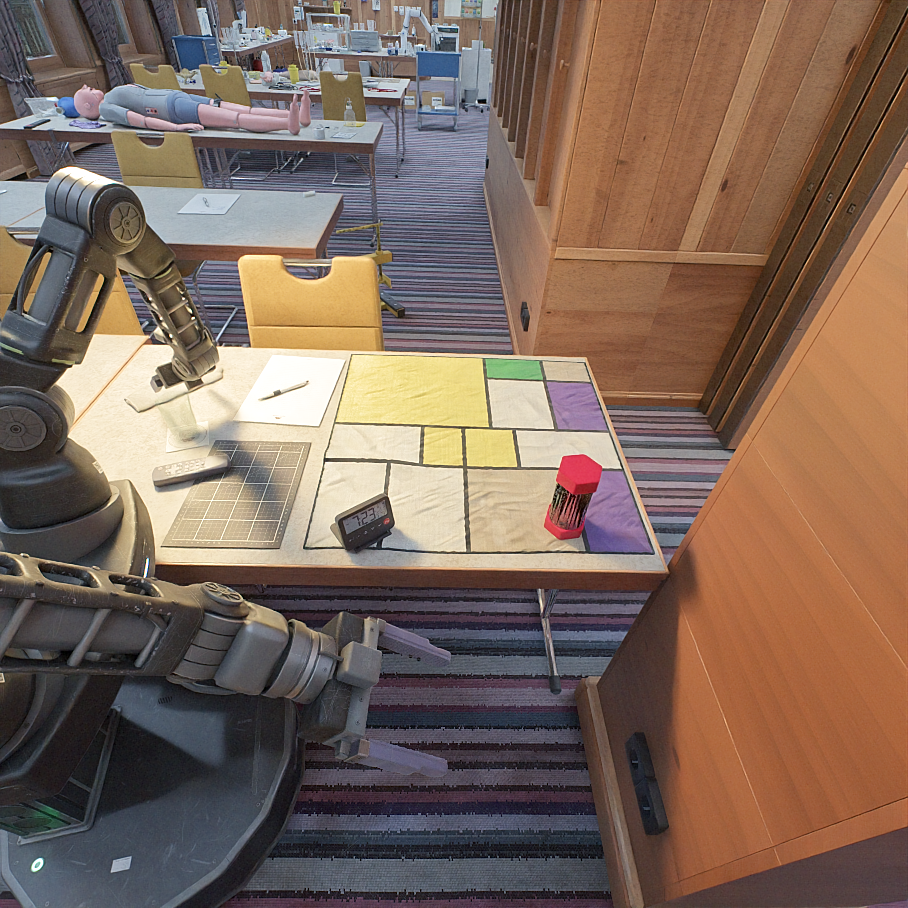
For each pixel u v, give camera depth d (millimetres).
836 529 564
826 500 579
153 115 3482
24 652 577
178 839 990
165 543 920
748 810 707
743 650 726
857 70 1607
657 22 1524
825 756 572
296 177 5351
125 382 1287
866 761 518
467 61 8986
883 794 498
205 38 7350
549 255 2028
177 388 1254
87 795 1014
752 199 1875
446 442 1158
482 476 1081
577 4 1879
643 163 1789
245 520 966
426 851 1188
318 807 1245
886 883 768
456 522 984
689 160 1783
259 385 1290
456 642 1575
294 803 1185
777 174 1815
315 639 468
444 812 1246
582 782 1305
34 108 4814
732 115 1690
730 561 763
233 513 978
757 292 2053
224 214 2243
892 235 502
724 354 2279
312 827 1215
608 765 1217
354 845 1192
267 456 1100
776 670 656
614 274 2072
